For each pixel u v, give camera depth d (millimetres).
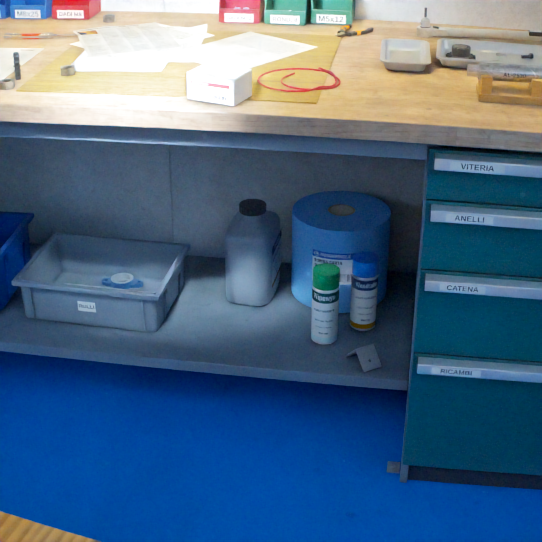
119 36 2387
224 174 2849
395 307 2657
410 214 2806
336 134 1868
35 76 2109
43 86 2043
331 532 2138
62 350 2483
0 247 2849
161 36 2379
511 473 2239
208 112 1892
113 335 2536
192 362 2429
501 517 2167
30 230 3047
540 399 2100
